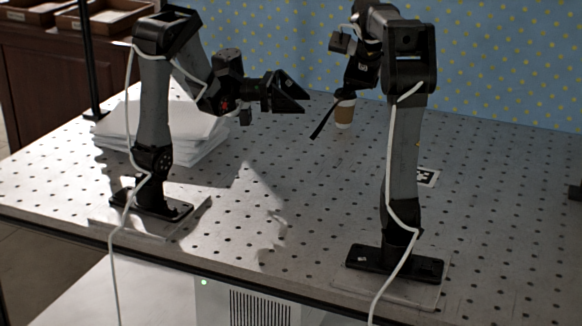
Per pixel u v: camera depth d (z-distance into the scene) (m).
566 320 1.208
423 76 1.155
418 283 1.273
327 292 1.270
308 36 2.096
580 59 1.826
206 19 2.206
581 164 1.756
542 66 1.872
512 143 1.858
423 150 1.806
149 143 1.410
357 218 1.495
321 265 1.337
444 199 1.578
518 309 1.232
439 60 1.974
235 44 2.206
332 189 1.607
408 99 1.162
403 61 1.162
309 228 1.454
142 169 1.419
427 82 1.159
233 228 1.447
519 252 1.394
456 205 1.555
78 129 1.870
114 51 2.577
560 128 1.928
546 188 1.637
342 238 1.423
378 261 1.308
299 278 1.298
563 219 1.512
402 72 1.150
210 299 1.817
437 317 1.207
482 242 1.423
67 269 2.505
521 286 1.293
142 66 1.369
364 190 1.607
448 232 1.454
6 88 2.887
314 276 1.305
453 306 1.235
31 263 2.532
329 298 1.276
